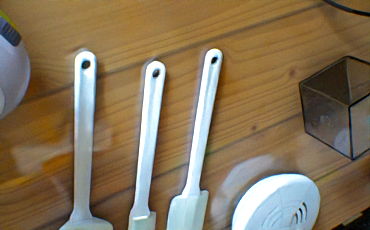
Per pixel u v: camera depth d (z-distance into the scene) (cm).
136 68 36.5
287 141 50.2
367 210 133.2
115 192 40.9
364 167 60.8
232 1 38.4
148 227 43.2
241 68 42.1
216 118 43.2
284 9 41.7
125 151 39.5
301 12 42.9
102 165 38.9
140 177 40.4
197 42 38.4
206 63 39.1
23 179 35.6
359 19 47.5
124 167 40.2
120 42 34.8
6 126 33.0
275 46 43.1
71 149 36.6
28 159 35.1
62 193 38.0
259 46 42.1
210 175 46.2
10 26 24.9
